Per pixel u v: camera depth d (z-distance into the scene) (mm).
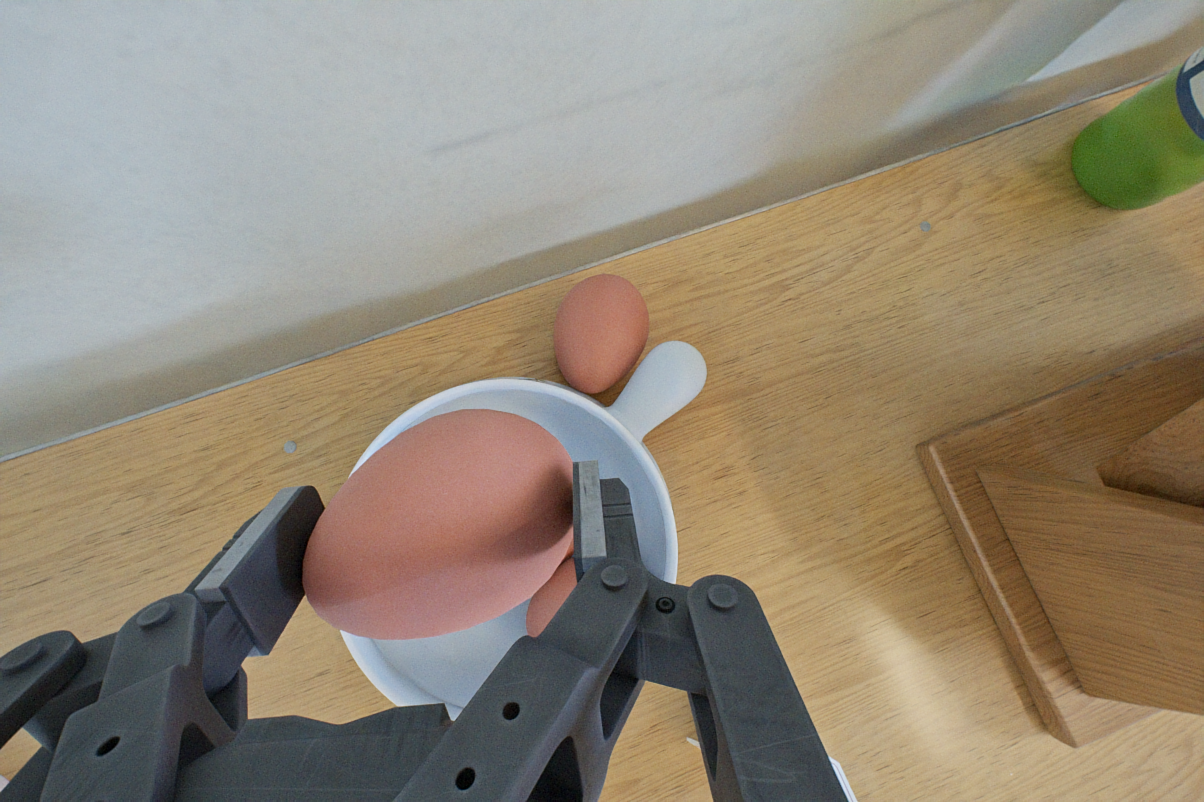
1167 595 245
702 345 341
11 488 303
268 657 298
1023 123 380
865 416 340
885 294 354
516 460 123
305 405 320
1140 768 319
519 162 259
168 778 65
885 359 347
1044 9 303
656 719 306
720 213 421
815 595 322
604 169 294
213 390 318
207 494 309
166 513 306
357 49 169
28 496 303
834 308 350
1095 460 328
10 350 260
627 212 358
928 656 320
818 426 337
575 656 76
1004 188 371
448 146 229
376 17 162
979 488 321
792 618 319
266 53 160
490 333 333
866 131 370
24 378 288
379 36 168
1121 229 371
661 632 85
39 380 295
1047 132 379
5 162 166
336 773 66
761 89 273
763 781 60
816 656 316
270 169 205
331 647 301
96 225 202
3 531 300
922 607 325
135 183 190
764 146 336
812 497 330
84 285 232
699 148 309
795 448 334
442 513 112
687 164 323
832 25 245
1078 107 384
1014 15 297
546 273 412
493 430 127
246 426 316
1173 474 247
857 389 343
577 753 72
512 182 274
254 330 327
